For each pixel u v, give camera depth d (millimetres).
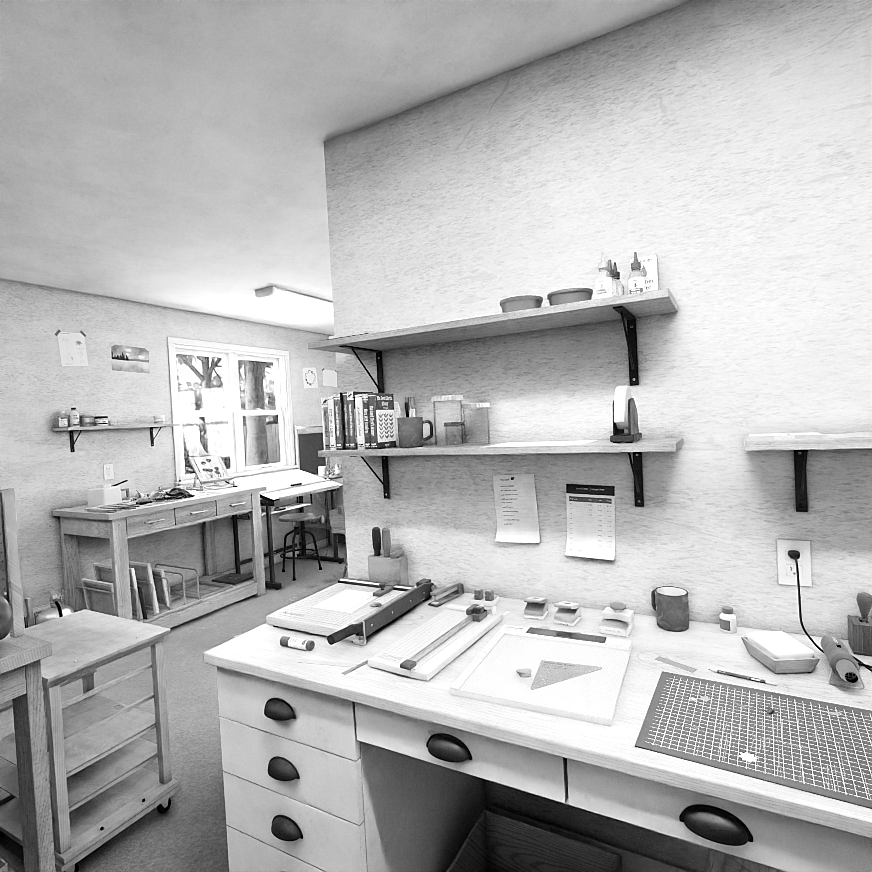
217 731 2463
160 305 4402
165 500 3810
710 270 1400
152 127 1839
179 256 3201
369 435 1708
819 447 1123
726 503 1407
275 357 5608
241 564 4827
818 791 794
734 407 1388
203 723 2536
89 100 1673
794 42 1290
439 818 1522
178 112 1761
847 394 1273
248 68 1564
